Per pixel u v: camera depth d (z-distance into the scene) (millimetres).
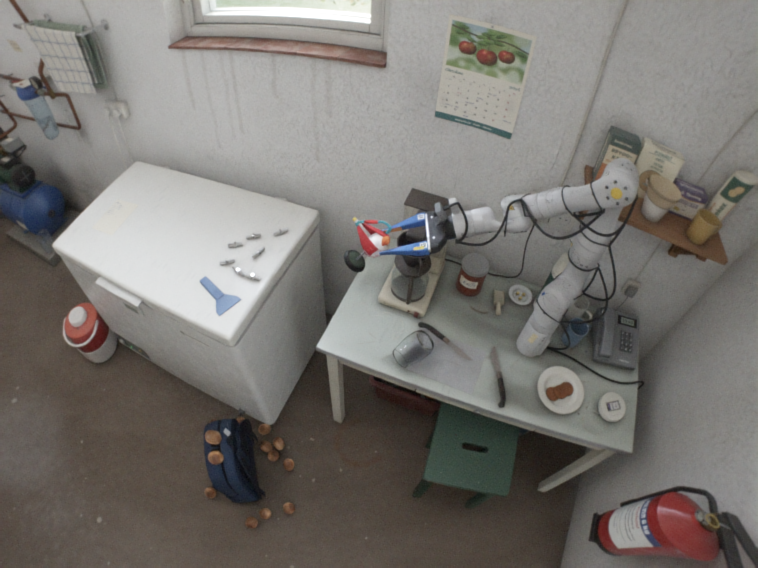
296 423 1920
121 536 1474
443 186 1408
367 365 1316
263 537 1557
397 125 1301
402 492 1720
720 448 892
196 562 1447
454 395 1254
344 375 2091
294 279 1575
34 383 1911
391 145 1368
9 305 2247
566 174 1162
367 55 1179
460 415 1496
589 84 935
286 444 1850
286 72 1296
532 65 973
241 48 1251
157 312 1367
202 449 1801
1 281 2377
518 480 1742
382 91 1227
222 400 1893
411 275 1319
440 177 1385
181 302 1305
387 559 1518
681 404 1133
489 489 1312
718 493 854
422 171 1397
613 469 1434
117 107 1678
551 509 1636
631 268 1296
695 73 782
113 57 1493
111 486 1616
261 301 1364
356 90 1258
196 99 1529
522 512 1638
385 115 1289
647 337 1481
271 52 1229
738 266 1042
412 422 1940
